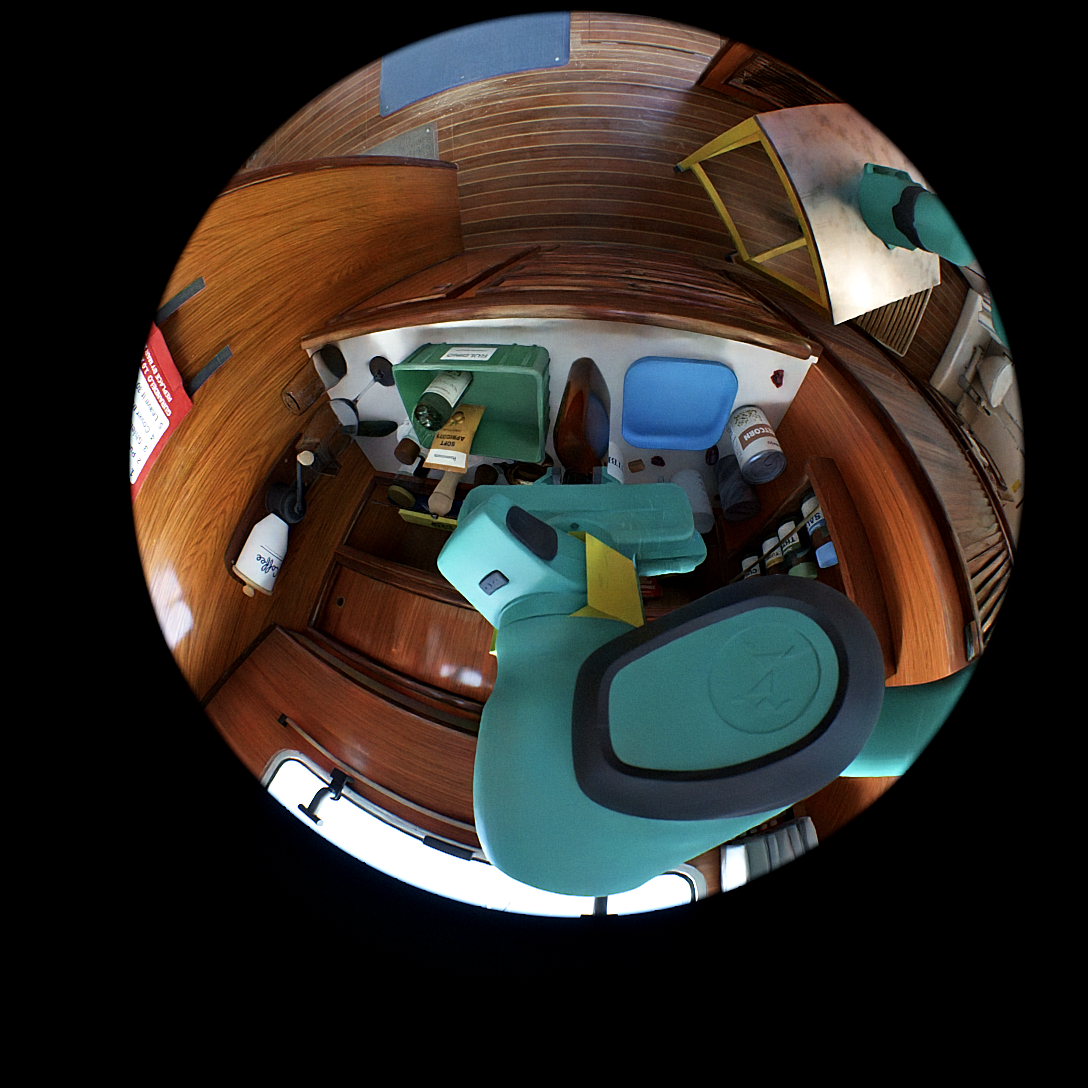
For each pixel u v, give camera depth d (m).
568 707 0.078
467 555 0.133
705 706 0.051
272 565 0.275
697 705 0.053
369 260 0.492
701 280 0.497
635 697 0.063
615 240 0.899
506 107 0.447
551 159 0.647
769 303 0.551
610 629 0.114
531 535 0.135
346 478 0.584
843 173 0.144
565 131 0.547
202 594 0.131
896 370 0.435
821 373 0.304
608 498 0.235
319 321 0.407
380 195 0.410
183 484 0.126
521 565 0.127
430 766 0.200
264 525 0.282
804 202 0.230
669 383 0.408
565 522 0.195
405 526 0.870
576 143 0.589
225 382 0.204
